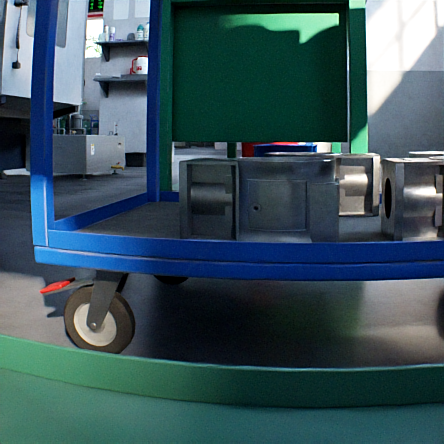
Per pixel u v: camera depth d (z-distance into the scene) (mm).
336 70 1539
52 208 720
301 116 1541
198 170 821
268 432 323
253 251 674
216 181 817
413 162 757
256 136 1548
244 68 1560
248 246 675
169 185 1524
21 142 3940
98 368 374
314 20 1551
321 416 346
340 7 1546
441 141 7512
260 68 1556
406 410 346
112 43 6096
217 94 1562
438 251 656
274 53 1555
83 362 376
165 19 1530
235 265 675
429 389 354
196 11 1579
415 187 780
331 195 755
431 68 7570
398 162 761
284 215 748
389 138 7573
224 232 811
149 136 1275
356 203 1071
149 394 370
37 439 280
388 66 7620
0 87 2743
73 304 745
